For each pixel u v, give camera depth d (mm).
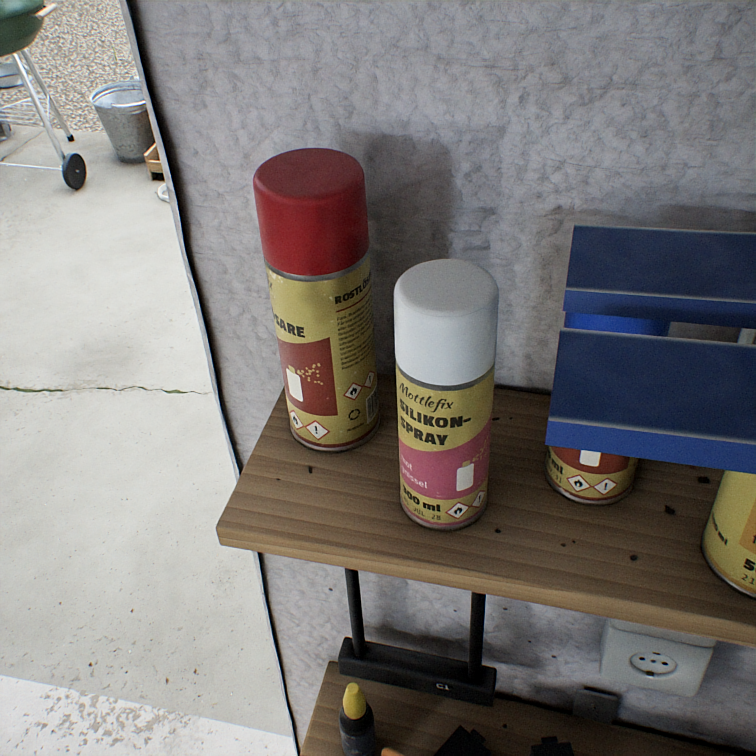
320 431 566
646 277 264
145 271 3105
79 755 1747
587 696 858
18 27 3255
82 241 3289
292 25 489
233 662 1878
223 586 2031
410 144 518
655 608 476
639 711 869
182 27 505
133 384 2620
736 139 466
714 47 440
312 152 489
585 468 511
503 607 812
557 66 466
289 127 533
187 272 640
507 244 547
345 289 493
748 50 438
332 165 475
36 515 2237
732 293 254
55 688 1861
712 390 223
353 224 472
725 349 235
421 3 463
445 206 540
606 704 858
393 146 522
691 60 446
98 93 3720
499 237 545
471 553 508
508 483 549
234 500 551
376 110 509
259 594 2007
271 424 604
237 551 2107
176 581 2050
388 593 848
